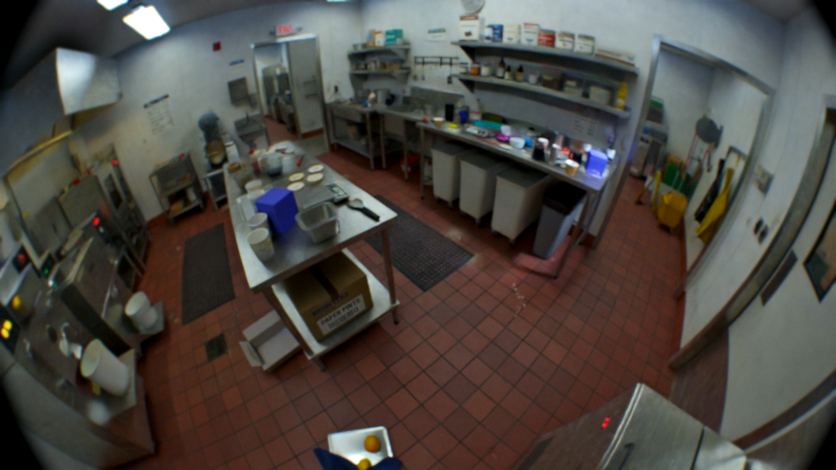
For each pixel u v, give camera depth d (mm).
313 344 1311
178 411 926
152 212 2507
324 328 1313
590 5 1304
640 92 1403
